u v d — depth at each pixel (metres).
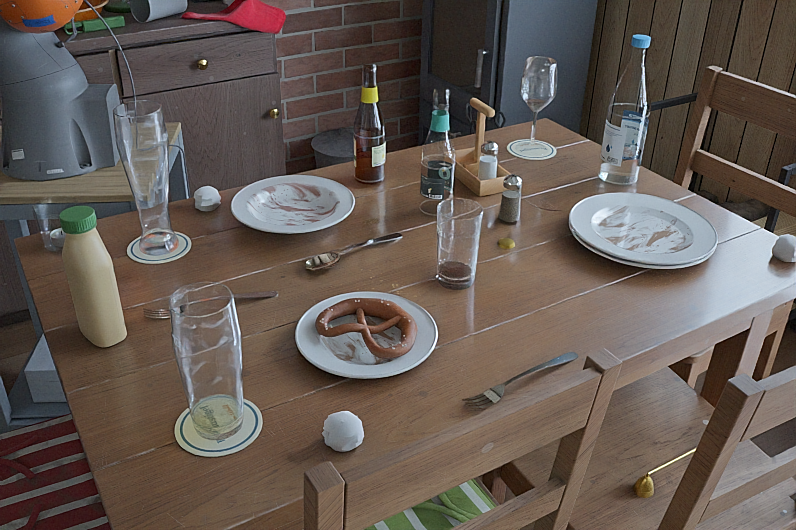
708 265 1.299
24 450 1.248
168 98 2.225
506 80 2.551
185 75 2.219
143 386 1.014
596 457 1.314
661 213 1.414
